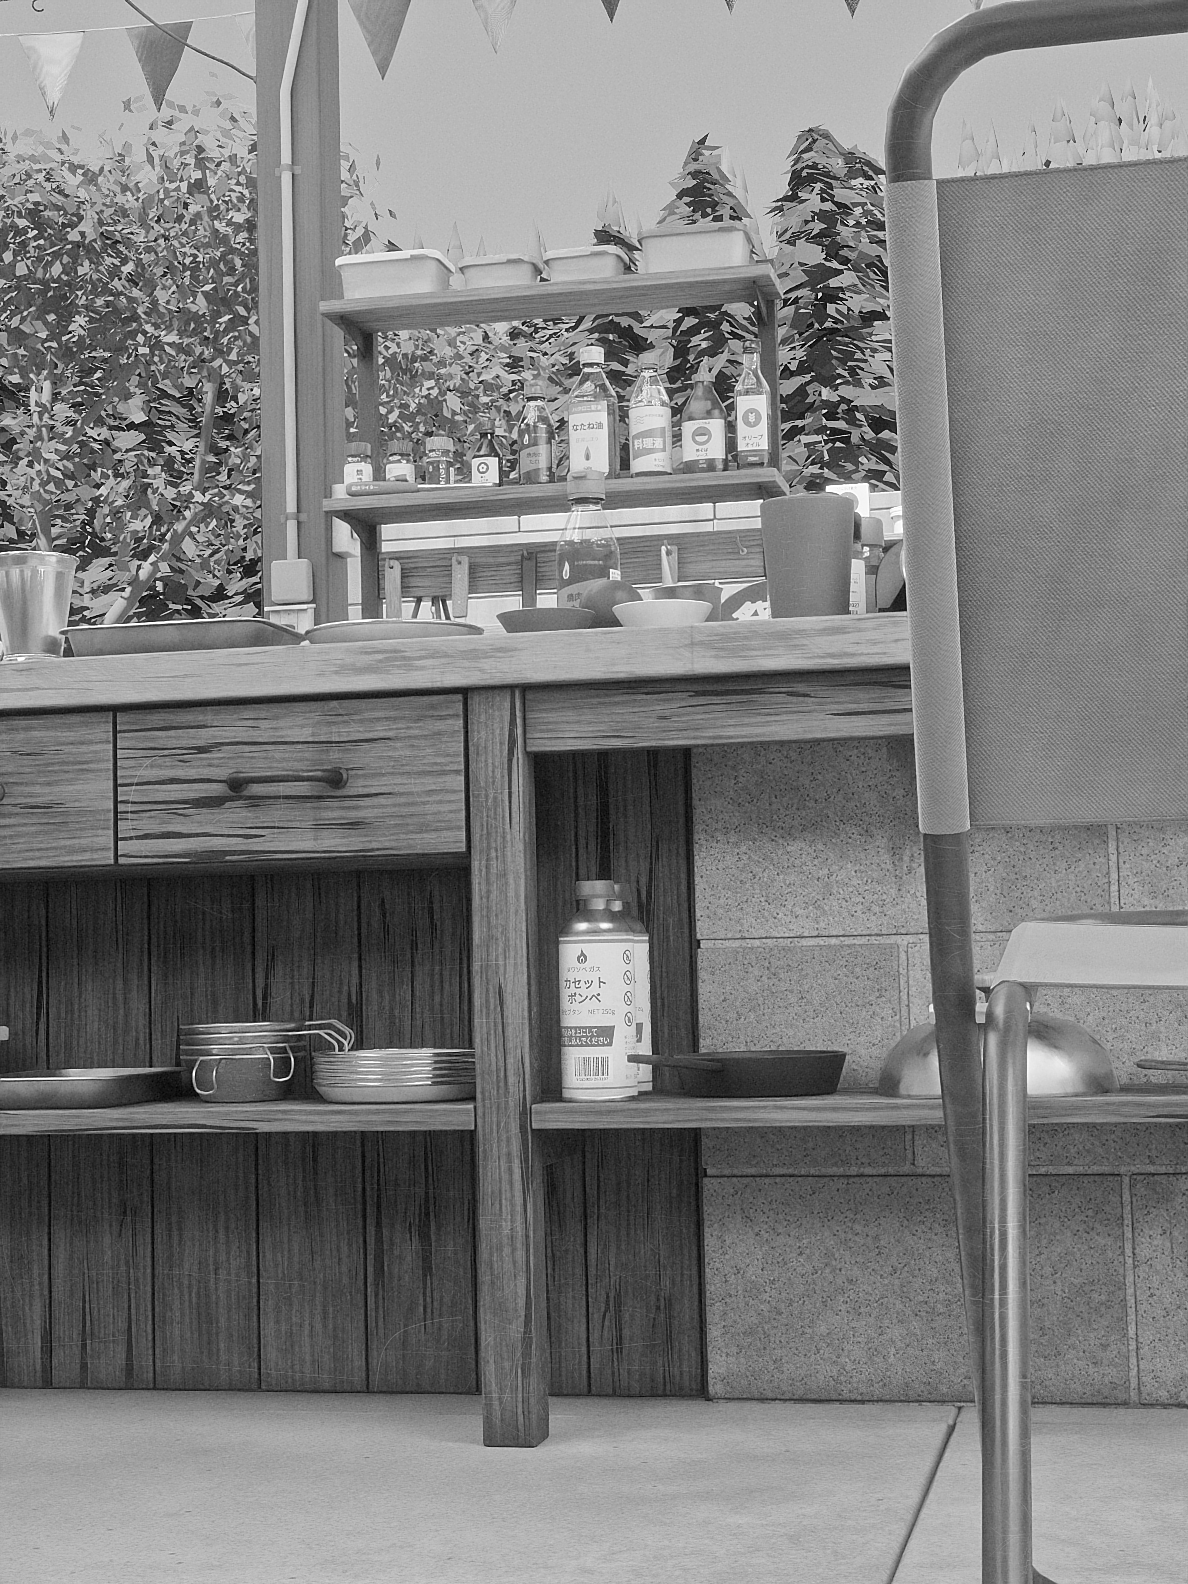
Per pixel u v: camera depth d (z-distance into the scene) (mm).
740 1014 2384
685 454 3975
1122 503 1178
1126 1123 2299
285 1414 2364
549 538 7447
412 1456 2141
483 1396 2177
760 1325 2360
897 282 1169
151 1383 2503
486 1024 2198
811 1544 1779
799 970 2375
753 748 2399
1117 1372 2285
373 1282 2459
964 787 1213
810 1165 2360
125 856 2284
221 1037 2326
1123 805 1209
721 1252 2373
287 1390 2472
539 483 4014
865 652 2132
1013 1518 1057
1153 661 1189
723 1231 2374
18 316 20262
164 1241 2510
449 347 20608
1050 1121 2086
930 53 1146
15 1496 2014
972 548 1203
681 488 3926
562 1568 1725
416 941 2473
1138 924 1554
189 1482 2053
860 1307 2341
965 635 1212
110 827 2289
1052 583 1194
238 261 20160
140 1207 2518
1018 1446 1076
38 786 2308
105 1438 2262
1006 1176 1147
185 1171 2510
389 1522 1884
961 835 1216
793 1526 1838
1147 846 2311
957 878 1217
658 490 3938
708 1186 2380
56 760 2305
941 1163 2333
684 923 2415
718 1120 2148
